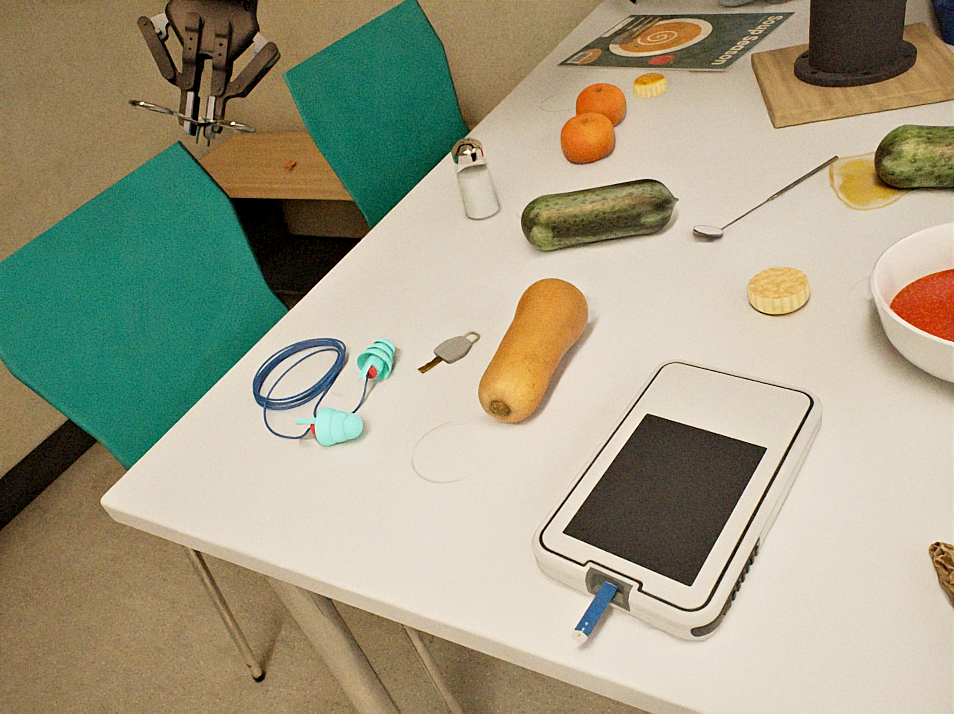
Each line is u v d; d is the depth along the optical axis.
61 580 1.594
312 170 1.837
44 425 1.837
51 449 1.853
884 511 0.432
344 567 0.495
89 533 1.688
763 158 0.782
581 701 1.131
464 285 0.729
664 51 1.083
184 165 1.080
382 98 1.392
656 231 0.710
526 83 1.128
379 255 0.818
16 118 1.696
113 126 1.898
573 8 1.537
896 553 0.411
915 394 0.493
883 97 0.787
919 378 0.503
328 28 1.839
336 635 0.762
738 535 0.413
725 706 0.370
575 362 0.600
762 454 0.453
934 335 0.490
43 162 1.759
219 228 1.121
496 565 0.468
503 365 0.544
